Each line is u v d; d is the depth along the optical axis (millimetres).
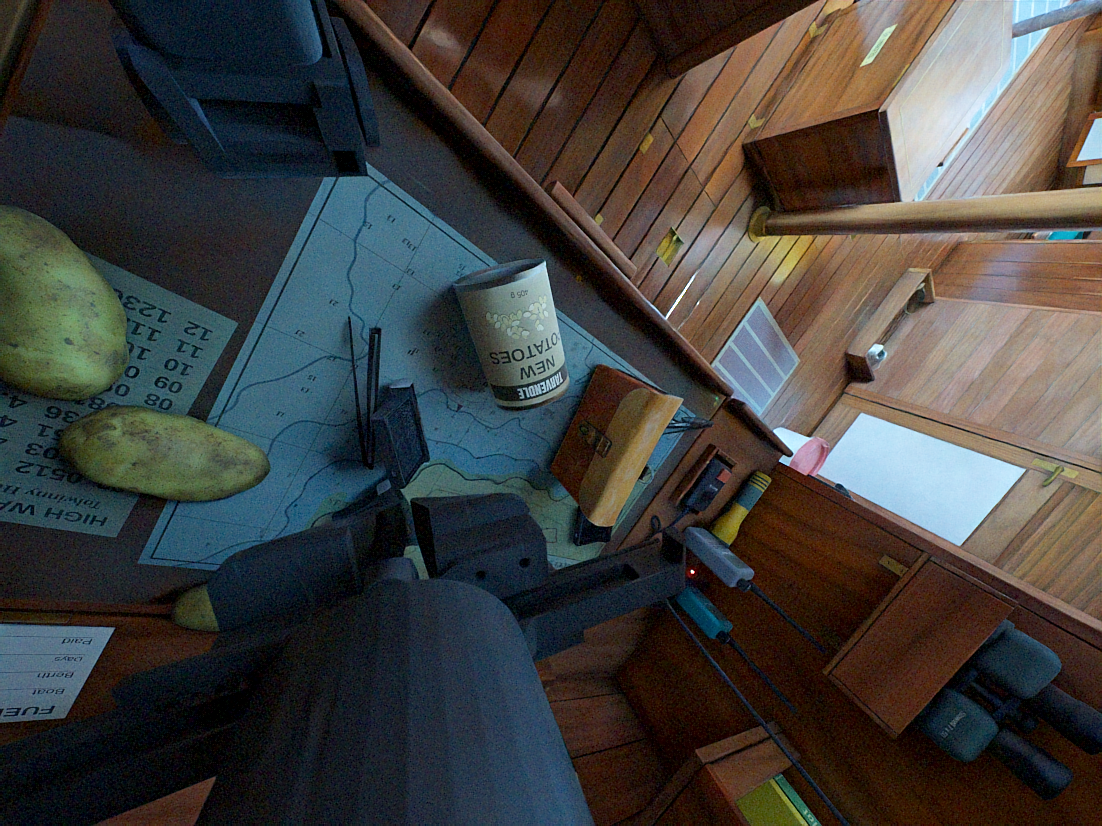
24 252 178
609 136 1137
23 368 189
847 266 1977
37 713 305
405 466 304
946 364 2222
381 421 270
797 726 561
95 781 62
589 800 533
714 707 648
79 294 192
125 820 297
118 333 214
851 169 1201
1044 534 1728
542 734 54
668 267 1442
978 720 407
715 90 1226
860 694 467
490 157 265
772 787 484
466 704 51
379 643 59
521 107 996
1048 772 370
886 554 564
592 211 1207
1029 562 1723
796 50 1300
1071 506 1706
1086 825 375
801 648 594
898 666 453
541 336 286
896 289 2270
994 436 1951
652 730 706
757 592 581
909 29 1028
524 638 87
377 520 119
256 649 74
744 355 1887
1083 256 1983
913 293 2263
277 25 109
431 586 74
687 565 719
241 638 81
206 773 69
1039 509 1758
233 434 273
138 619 312
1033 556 1720
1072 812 383
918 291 2233
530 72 972
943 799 442
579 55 1007
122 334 217
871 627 483
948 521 1966
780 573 655
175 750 66
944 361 2235
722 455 595
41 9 177
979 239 2549
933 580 460
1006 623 426
